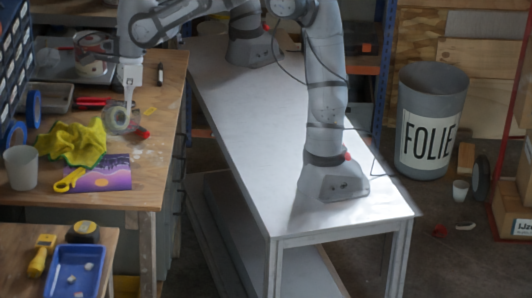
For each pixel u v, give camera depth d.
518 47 4.531
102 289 2.518
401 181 4.488
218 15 4.534
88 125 3.080
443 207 4.337
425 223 4.236
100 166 2.964
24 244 2.654
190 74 3.638
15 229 2.705
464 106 4.657
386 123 4.789
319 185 3.001
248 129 3.341
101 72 3.329
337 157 2.980
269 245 2.890
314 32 2.752
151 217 2.875
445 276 3.955
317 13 2.724
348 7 4.735
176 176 3.578
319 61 2.763
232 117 3.400
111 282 2.779
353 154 3.241
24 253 2.623
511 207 4.107
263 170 3.143
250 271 3.542
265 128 3.350
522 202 4.125
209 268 3.764
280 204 2.998
